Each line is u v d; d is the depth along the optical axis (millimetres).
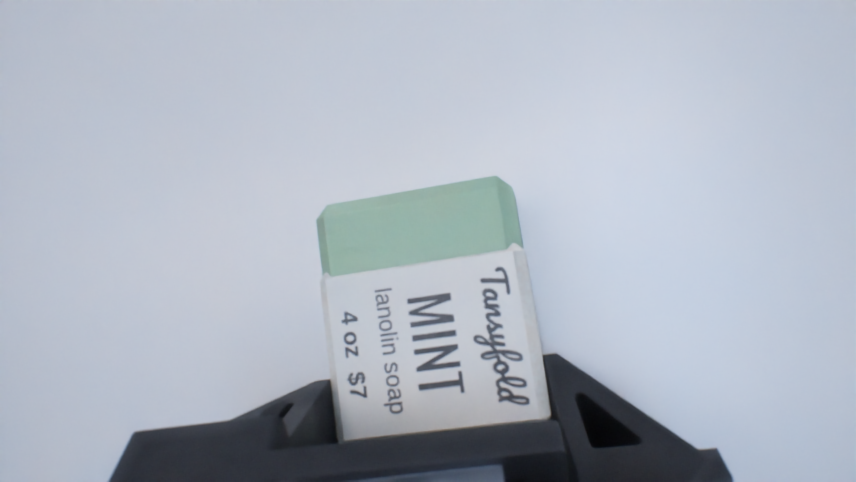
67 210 219
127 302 211
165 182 213
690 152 184
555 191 190
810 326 174
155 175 214
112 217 216
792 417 172
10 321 219
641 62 189
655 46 189
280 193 206
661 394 179
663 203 184
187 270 209
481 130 196
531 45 196
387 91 203
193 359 205
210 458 118
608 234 186
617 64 190
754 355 176
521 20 197
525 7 197
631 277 183
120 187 216
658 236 183
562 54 194
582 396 155
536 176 191
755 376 175
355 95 204
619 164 187
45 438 212
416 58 202
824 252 175
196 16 218
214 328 205
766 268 177
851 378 171
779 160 180
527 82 195
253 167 208
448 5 202
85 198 218
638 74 189
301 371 198
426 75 201
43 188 222
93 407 210
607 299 184
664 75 188
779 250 177
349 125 204
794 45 182
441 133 198
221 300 206
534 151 192
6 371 217
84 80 223
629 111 188
